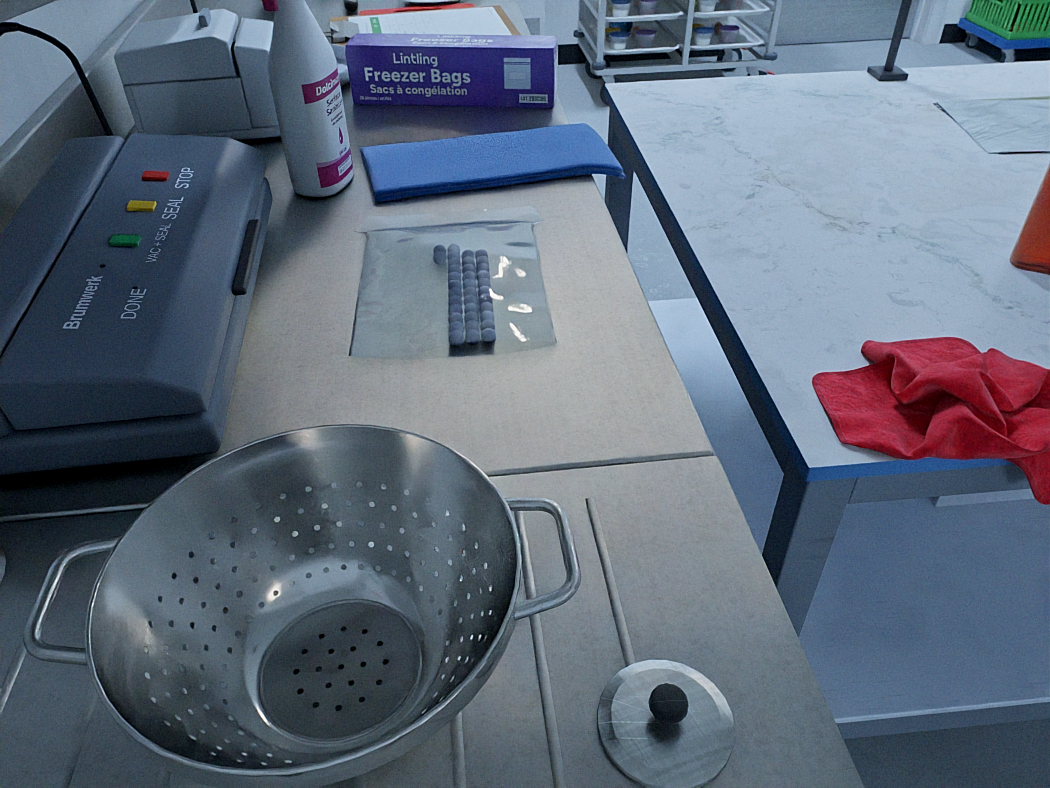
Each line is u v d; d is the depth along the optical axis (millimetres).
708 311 1072
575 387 642
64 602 490
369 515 467
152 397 536
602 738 412
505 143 1005
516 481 562
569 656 455
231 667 424
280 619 454
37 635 353
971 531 1370
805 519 827
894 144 1348
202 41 960
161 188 726
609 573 497
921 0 4183
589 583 494
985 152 1316
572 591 367
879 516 1400
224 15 1035
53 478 573
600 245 820
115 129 1038
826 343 915
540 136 1020
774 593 485
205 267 645
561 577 498
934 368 801
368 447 455
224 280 645
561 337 696
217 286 635
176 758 305
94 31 1052
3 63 820
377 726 405
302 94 838
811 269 1041
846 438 786
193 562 425
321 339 700
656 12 3470
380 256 811
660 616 474
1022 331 926
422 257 808
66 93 912
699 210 1175
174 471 576
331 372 663
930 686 1150
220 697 406
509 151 986
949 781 1278
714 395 1663
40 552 521
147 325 570
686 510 538
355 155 1009
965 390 768
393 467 455
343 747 397
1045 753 1310
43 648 348
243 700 414
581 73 3983
